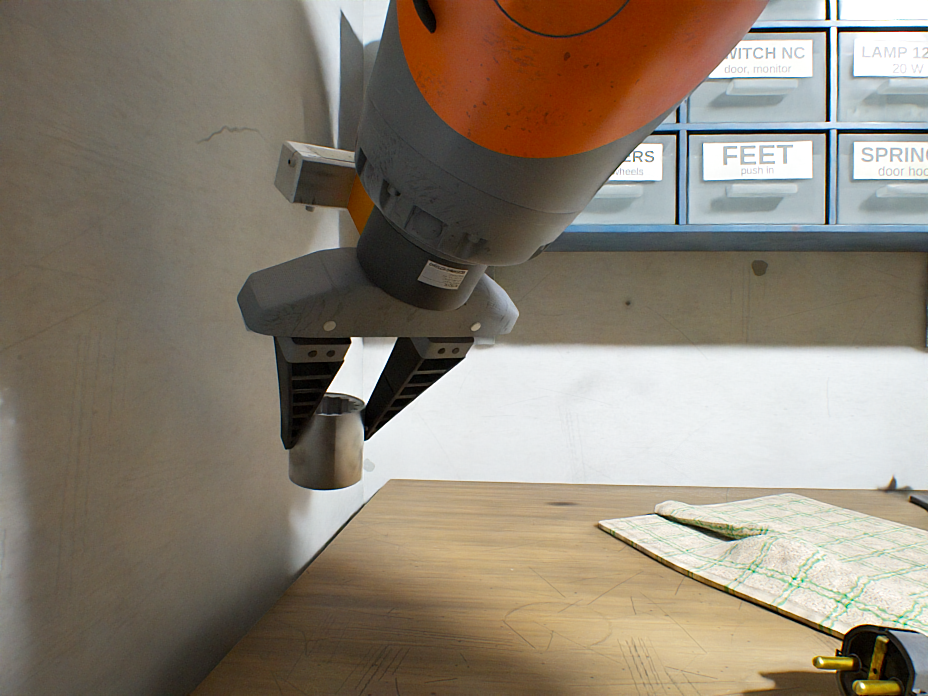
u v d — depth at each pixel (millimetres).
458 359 385
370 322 320
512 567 485
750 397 723
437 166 244
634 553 514
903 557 486
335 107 647
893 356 706
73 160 277
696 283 724
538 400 747
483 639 373
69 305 276
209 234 398
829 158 549
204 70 388
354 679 329
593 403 741
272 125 492
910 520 592
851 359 711
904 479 710
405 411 762
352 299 303
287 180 336
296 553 551
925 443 707
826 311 712
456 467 759
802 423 719
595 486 726
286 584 528
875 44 542
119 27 306
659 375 732
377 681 328
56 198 267
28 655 252
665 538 535
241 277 444
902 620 358
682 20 196
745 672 335
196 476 385
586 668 341
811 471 720
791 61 549
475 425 755
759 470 726
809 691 316
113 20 301
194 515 383
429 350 364
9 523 243
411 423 762
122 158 311
